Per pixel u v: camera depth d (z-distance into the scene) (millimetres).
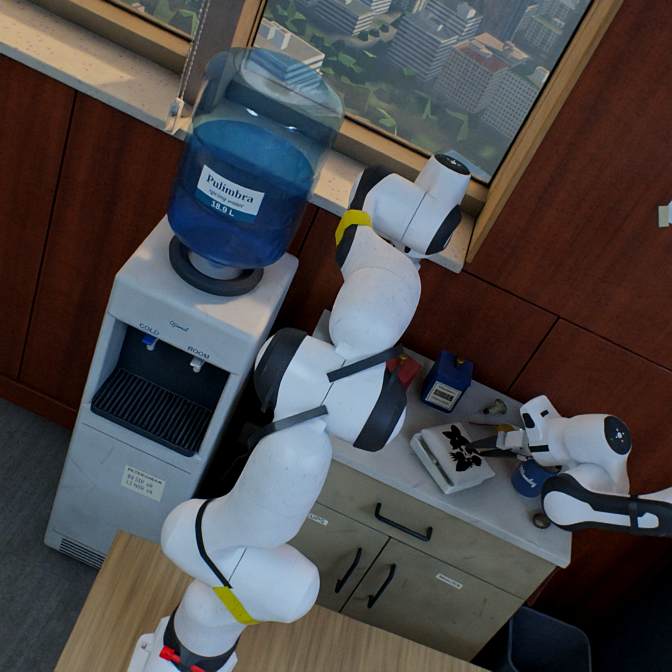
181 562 1353
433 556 1988
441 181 1497
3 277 2421
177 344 1854
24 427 2637
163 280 1827
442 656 1803
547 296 2048
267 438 1207
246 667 1635
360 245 1333
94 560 2350
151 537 2237
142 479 2120
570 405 2204
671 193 1842
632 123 1781
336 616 1781
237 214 1681
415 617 2115
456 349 2191
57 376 2587
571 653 2480
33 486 2508
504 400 2183
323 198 2021
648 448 2219
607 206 1891
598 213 1905
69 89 2047
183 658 1460
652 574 2455
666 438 2189
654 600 2367
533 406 1719
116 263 2300
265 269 1975
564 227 1942
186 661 1459
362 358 1228
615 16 1677
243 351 1821
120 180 2154
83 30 2163
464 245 2093
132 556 1712
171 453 2045
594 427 1613
